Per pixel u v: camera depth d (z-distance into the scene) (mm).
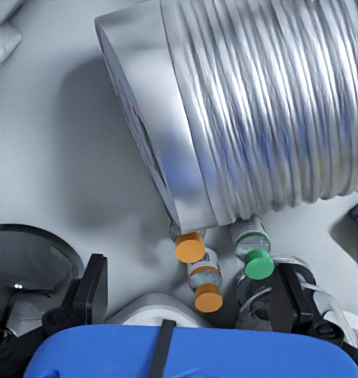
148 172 247
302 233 307
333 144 150
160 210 288
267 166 156
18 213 282
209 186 158
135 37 155
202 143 150
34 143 256
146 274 320
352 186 169
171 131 149
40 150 258
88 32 223
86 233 295
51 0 214
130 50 153
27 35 223
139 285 325
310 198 176
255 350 133
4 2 183
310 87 144
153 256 310
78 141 257
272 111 147
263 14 148
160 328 138
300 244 313
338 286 339
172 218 221
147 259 312
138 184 276
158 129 149
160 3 166
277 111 146
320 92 143
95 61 232
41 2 215
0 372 148
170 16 156
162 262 314
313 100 145
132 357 127
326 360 132
